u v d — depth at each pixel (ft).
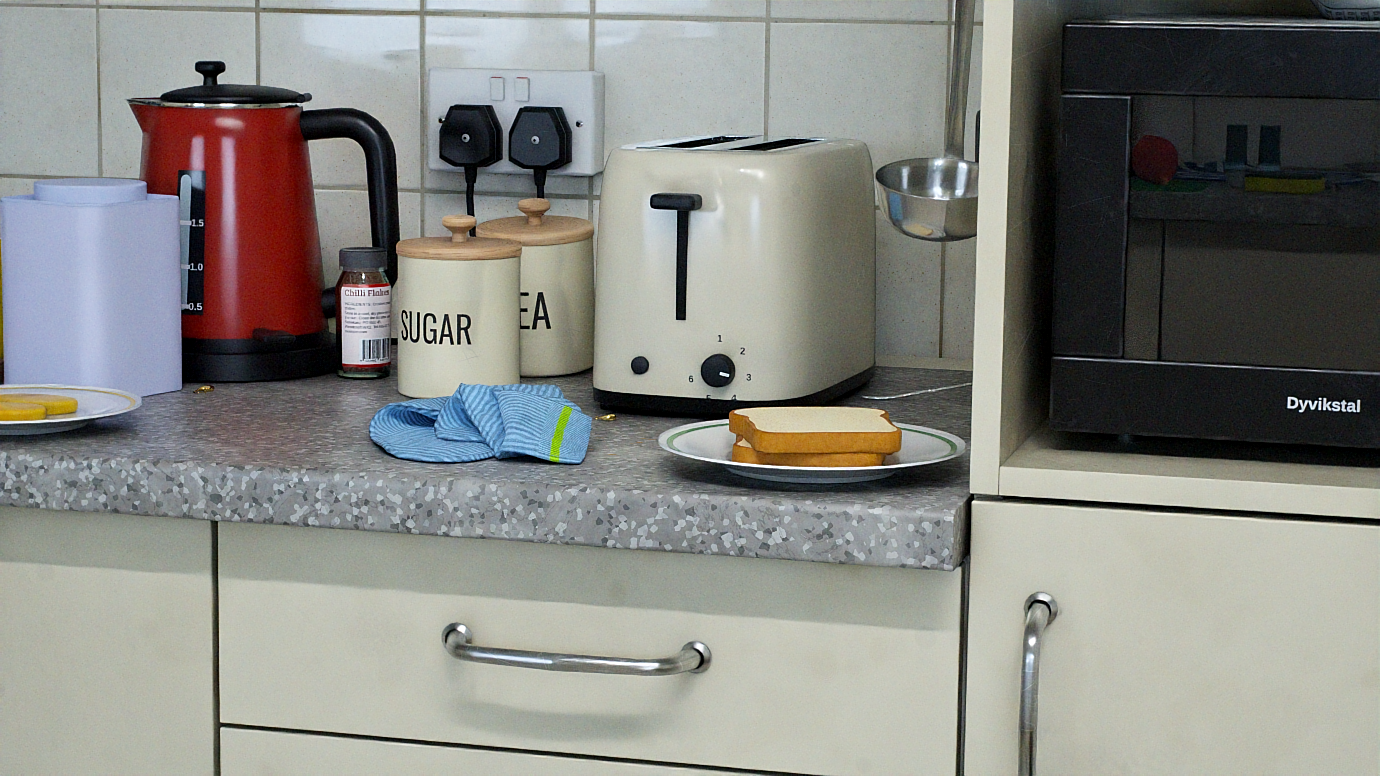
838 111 7.553
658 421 6.609
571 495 5.762
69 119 8.150
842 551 5.626
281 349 7.192
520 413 6.106
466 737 6.032
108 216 6.714
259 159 7.141
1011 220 5.642
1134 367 5.748
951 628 5.718
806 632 5.800
